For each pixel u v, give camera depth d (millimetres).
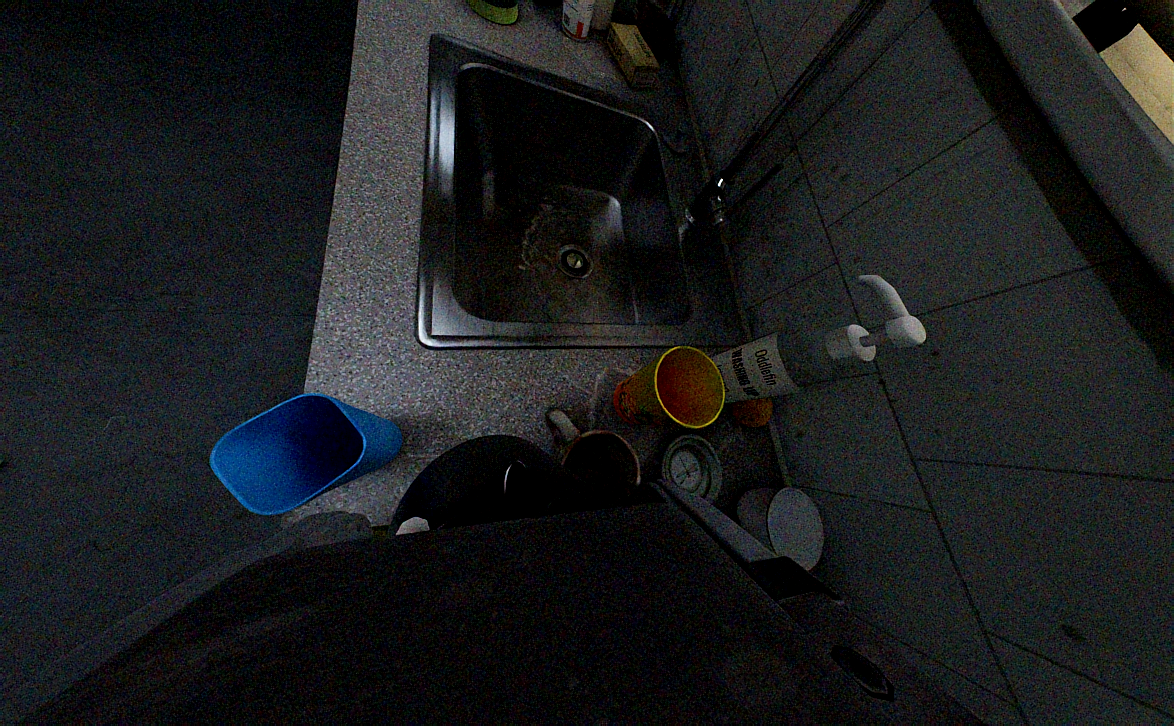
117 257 891
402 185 331
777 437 417
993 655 243
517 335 327
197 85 1092
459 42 415
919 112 269
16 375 775
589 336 358
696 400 284
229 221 1006
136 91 1026
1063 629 214
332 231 292
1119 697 201
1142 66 248
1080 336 201
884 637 309
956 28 250
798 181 376
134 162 968
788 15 387
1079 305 201
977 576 247
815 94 354
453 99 386
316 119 1206
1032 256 216
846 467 334
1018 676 233
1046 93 204
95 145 950
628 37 516
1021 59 213
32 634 689
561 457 219
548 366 332
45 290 829
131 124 995
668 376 319
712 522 65
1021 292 220
